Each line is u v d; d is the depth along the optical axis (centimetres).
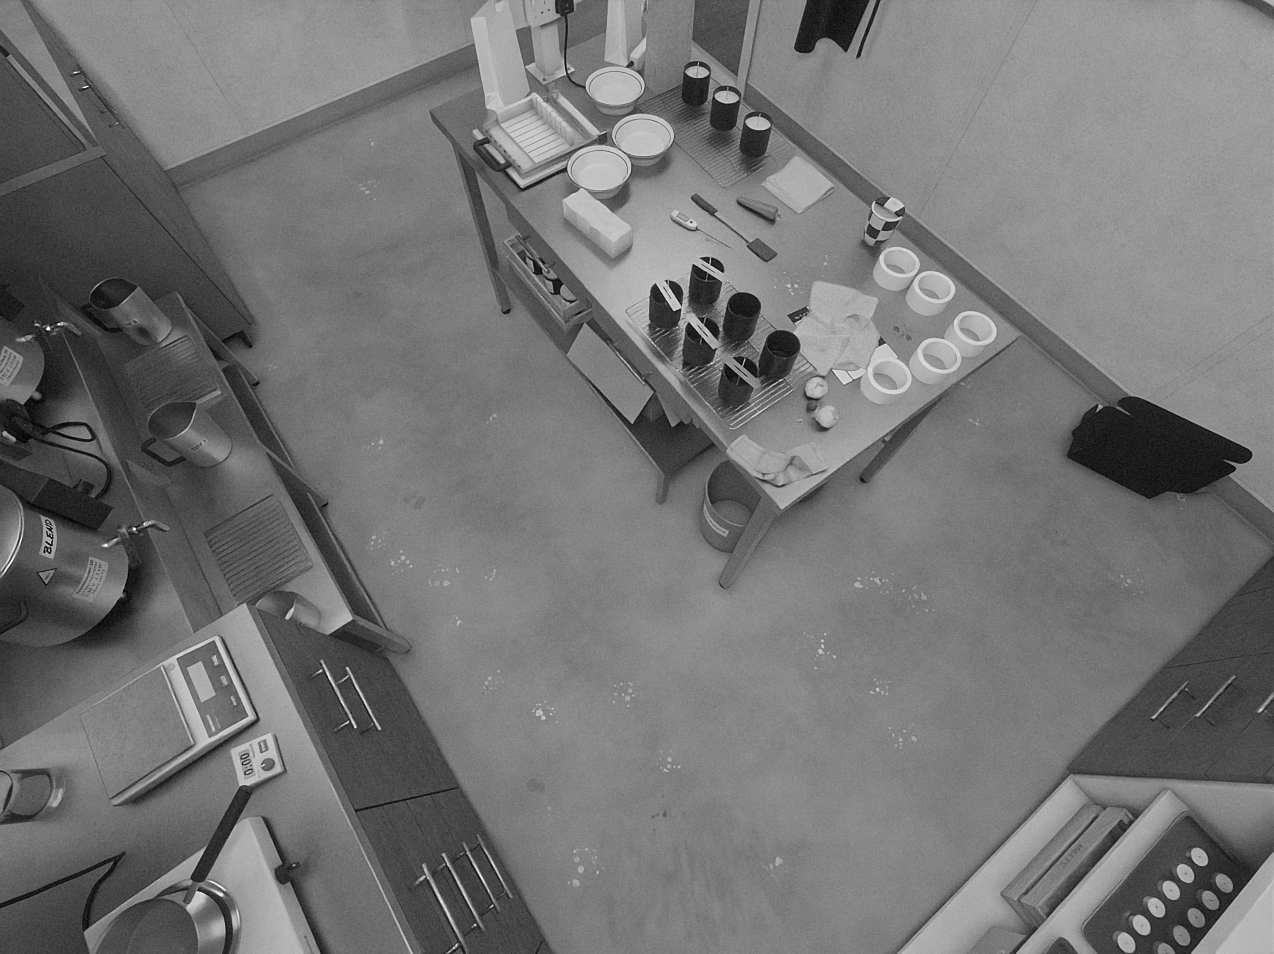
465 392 247.7
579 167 169.9
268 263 274.1
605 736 196.2
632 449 238.0
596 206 159.7
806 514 227.7
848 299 152.8
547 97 179.6
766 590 215.9
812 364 144.6
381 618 210.7
